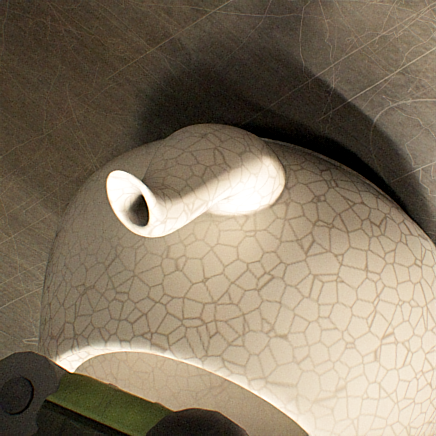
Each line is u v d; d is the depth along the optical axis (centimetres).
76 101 38.9
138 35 35.8
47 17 36.6
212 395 43.3
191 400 43.0
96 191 35.6
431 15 31.7
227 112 37.0
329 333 32.2
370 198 33.9
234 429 21.2
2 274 47.9
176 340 31.9
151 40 35.8
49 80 38.6
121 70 37.2
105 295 33.3
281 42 34.2
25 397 22.4
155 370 42.9
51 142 40.9
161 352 32.0
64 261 35.4
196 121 37.7
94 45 36.8
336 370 32.2
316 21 33.2
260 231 32.6
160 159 30.8
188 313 32.0
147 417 21.4
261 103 36.2
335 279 32.5
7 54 38.4
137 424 21.3
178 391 42.9
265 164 31.9
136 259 33.2
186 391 43.1
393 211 34.2
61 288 35.0
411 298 33.4
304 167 33.8
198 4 34.2
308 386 31.9
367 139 35.8
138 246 33.3
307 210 32.9
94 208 35.2
